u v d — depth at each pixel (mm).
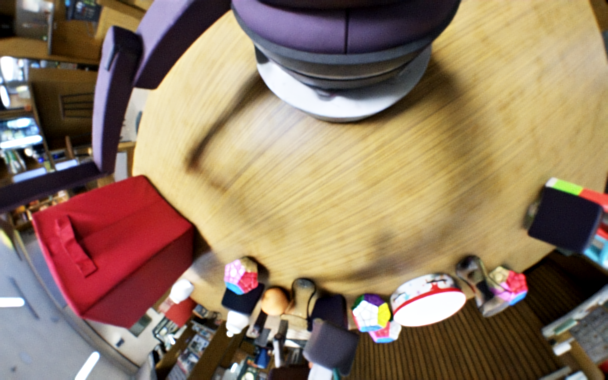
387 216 180
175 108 202
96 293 98
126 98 72
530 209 93
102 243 150
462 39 71
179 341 1614
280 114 167
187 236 299
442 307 166
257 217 241
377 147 152
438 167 137
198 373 907
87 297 84
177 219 296
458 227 153
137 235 208
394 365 810
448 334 733
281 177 200
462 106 102
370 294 247
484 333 495
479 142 108
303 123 164
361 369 949
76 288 79
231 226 272
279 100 160
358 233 202
